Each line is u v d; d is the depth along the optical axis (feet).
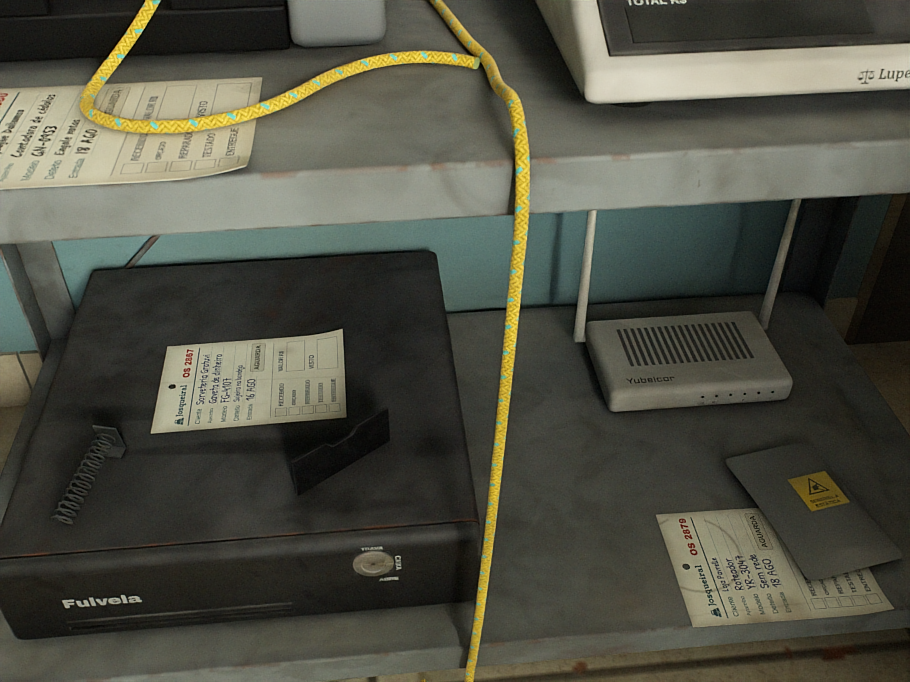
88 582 2.011
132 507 2.105
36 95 1.509
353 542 2.029
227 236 2.912
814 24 1.400
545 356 2.961
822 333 3.044
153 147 1.361
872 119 1.423
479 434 2.686
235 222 1.345
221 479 2.170
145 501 2.119
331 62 1.613
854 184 1.408
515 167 1.319
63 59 1.632
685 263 3.160
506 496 2.499
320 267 2.859
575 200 1.377
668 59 1.368
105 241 2.881
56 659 2.122
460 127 1.410
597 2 1.410
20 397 3.233
